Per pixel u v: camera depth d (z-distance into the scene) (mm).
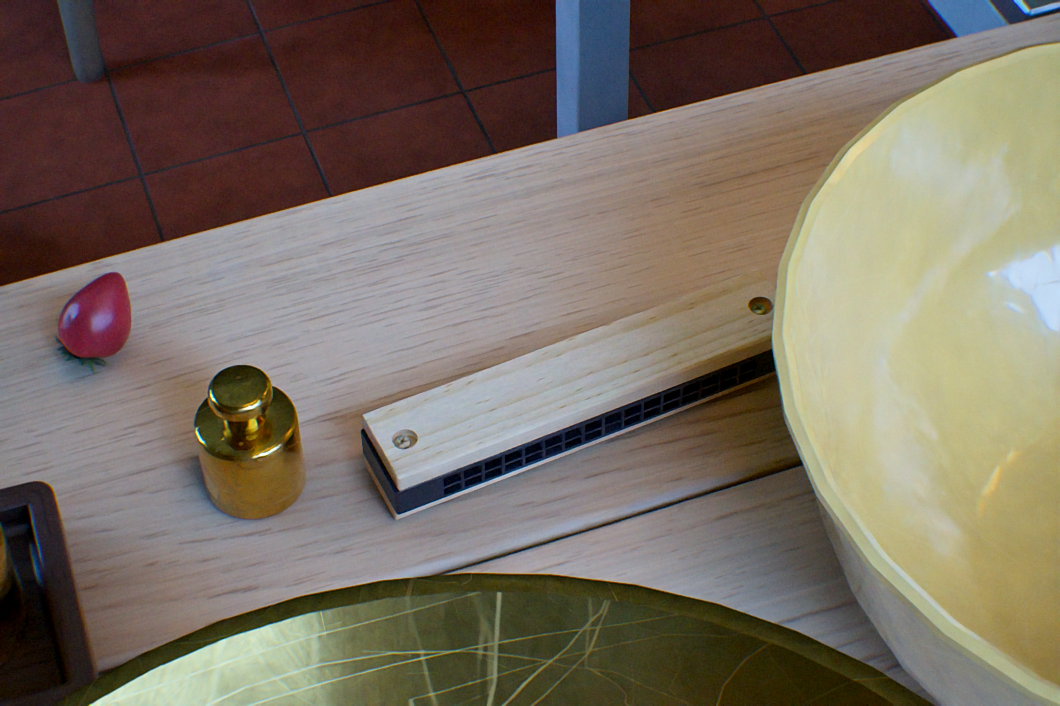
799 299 559
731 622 375
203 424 621
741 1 2034
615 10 1402
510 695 385
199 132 1927
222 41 2010
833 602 610
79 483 644
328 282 697
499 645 383
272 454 615
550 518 632
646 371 639
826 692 369
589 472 643
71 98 1963
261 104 1950
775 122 743
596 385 636
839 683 367
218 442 616
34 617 597
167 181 1886
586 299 690
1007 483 632
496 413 629
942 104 606
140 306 692
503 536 628
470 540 628
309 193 1871
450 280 696
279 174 1888
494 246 706
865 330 612
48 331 685
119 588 618
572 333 680
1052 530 620
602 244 706
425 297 692
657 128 742
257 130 1927
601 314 685
